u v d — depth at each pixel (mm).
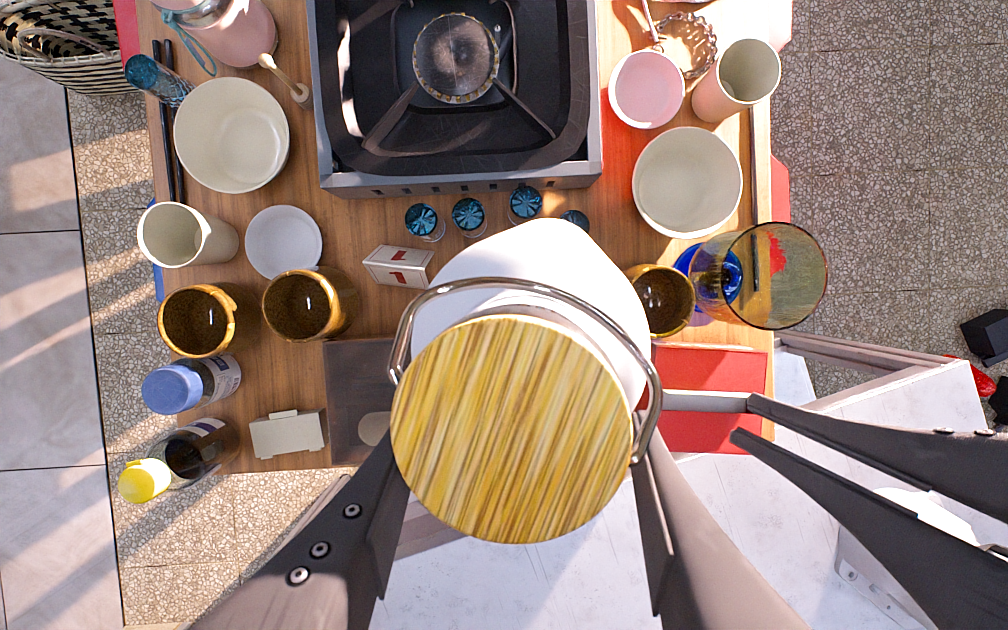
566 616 788
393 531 105
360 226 592
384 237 593
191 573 1371
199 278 591
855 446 119
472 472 102
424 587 779
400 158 504
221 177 559
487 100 571
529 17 510
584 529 779
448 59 506
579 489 101
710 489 780
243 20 498
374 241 594
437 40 503
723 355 550
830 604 797
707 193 587
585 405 97
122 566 1365
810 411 128
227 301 515
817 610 797
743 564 86
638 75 583
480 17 565
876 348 948
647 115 586
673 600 87
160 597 1373
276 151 576
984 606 98
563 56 508
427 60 505
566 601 786
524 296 131
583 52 502
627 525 780
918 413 780
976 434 107
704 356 549
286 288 552
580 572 783
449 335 97
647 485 105
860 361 975
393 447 103
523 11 510
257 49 540
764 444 132
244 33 511
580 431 98
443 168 506
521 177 509
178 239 559
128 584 1369
